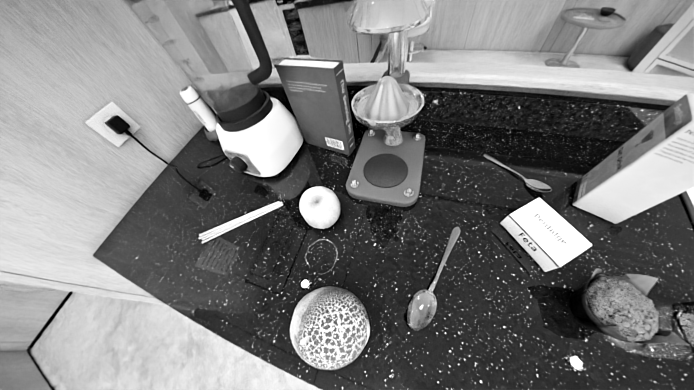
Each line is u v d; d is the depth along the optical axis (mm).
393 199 379
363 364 266
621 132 359
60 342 1250
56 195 391
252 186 487
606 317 201
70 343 1233
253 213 433
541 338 242
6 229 329
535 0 1818
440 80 401
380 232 367
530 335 246
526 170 380
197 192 513
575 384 211
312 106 411
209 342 1114
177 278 386
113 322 1273
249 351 297
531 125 418
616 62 1859
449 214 362
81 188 430
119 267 427
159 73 539
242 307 335
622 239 282
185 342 1133
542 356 232
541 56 2114
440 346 261
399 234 359
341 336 235
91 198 450
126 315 1286
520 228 296
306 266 357
